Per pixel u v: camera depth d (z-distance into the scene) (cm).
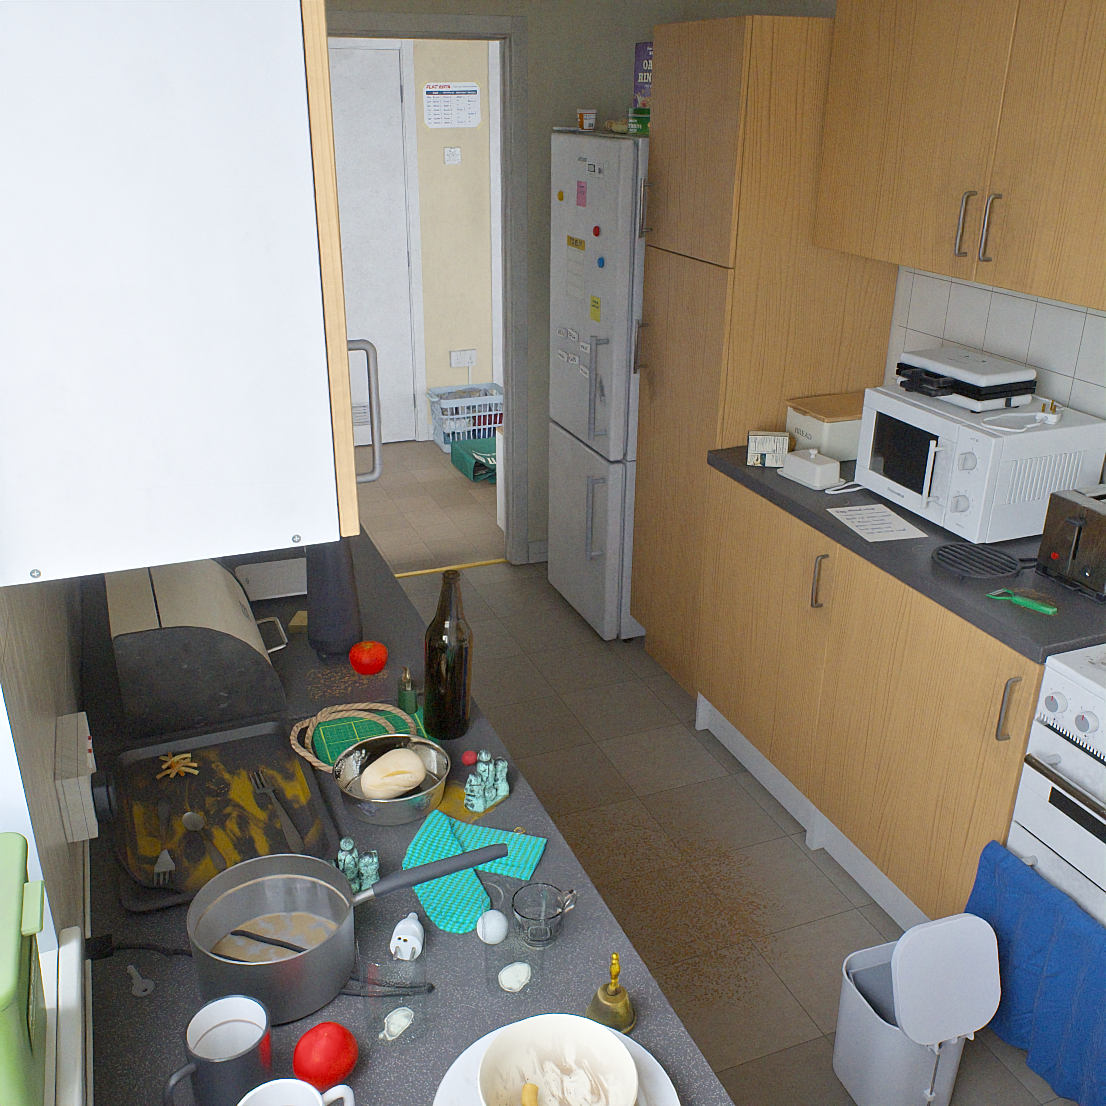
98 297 86.8
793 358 305.7
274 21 84.2
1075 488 244.0
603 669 374.5
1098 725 189.5
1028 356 269.5
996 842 210.5
